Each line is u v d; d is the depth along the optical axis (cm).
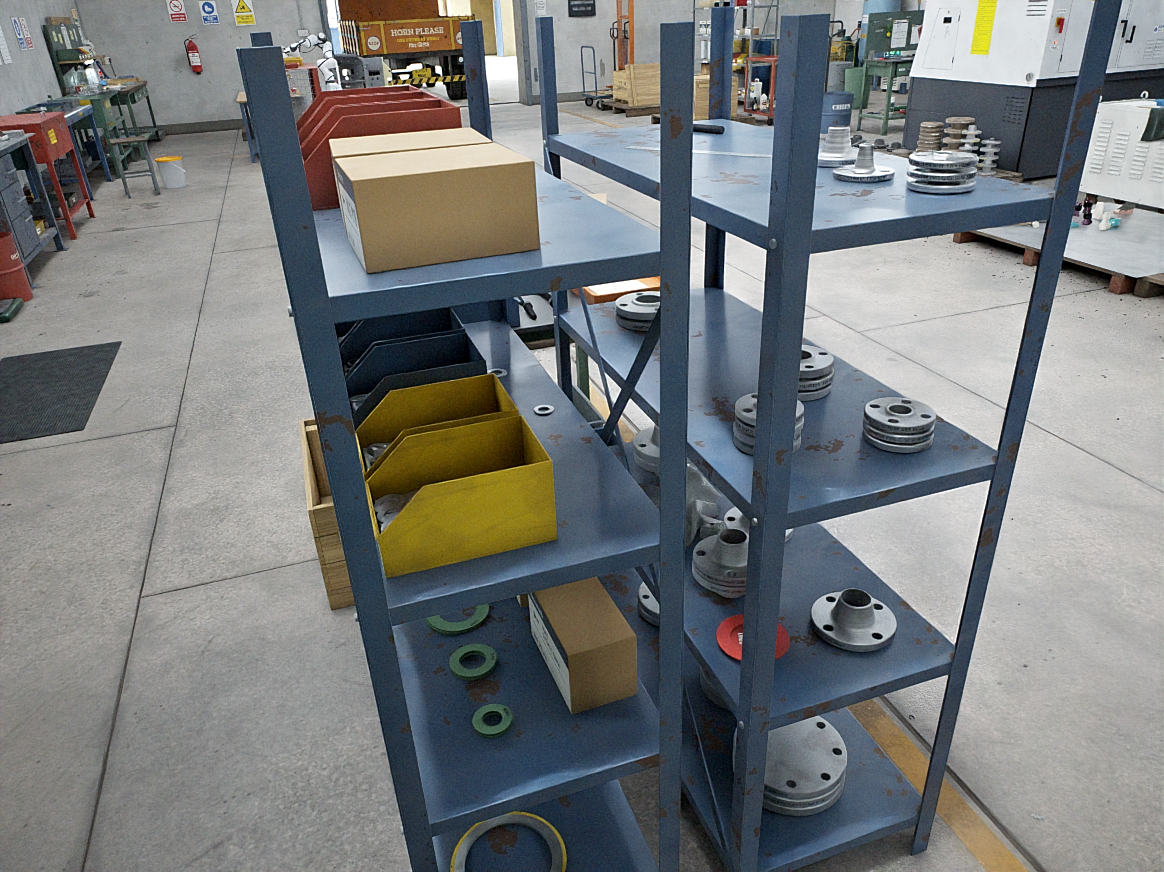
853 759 177.4
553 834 163.6
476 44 169.8
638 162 145.9
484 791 126.3
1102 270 471.2
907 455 130.8
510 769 129.7
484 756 132.2
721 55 187.1
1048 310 116.7
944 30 771.4
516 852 161.4
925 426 129.5
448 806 124.2
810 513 119.3
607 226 105.3
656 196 131.3
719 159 144.9
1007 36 707.2
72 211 721.6
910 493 124.2
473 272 89.6
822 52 89.6
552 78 177.5
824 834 161.9
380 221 88.9
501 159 93.5
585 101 1423.9
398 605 103.4
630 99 1280.0
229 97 1334.6
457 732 136.8
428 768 130.6
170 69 1293.0
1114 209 586.2
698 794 171.3
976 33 737.3
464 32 168.2
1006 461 127.5
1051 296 115.7
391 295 86.3
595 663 135.8
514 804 125.6
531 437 116.8
